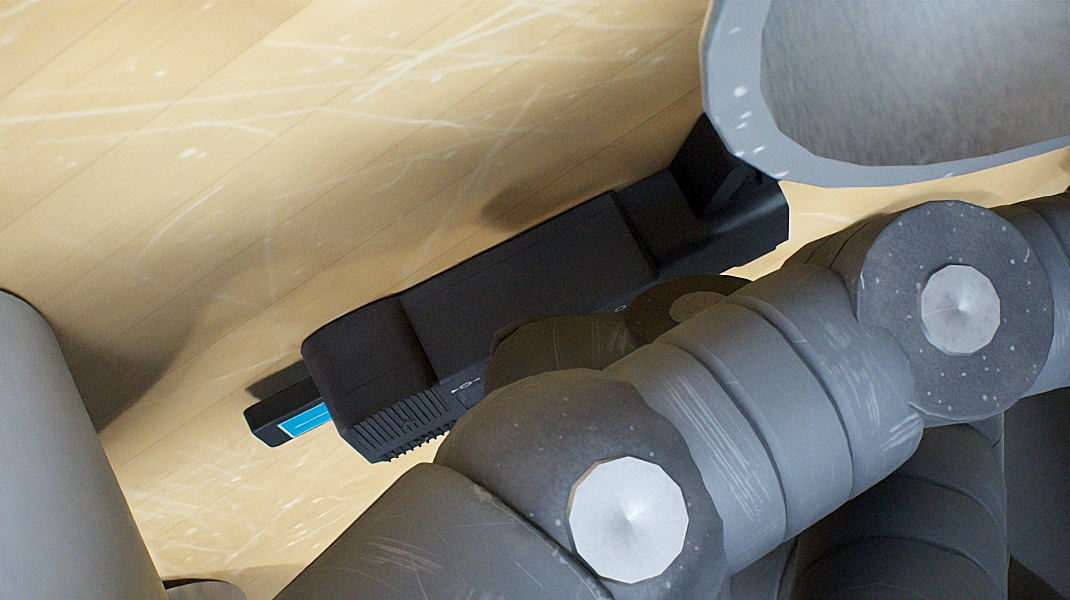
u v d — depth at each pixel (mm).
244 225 247
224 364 291
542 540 190
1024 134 203
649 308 267
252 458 341
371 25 213
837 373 204
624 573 192
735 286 269
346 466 373
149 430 302
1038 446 509
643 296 270
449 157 257
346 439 296
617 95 264
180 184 228
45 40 186
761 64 159
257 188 238
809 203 352
